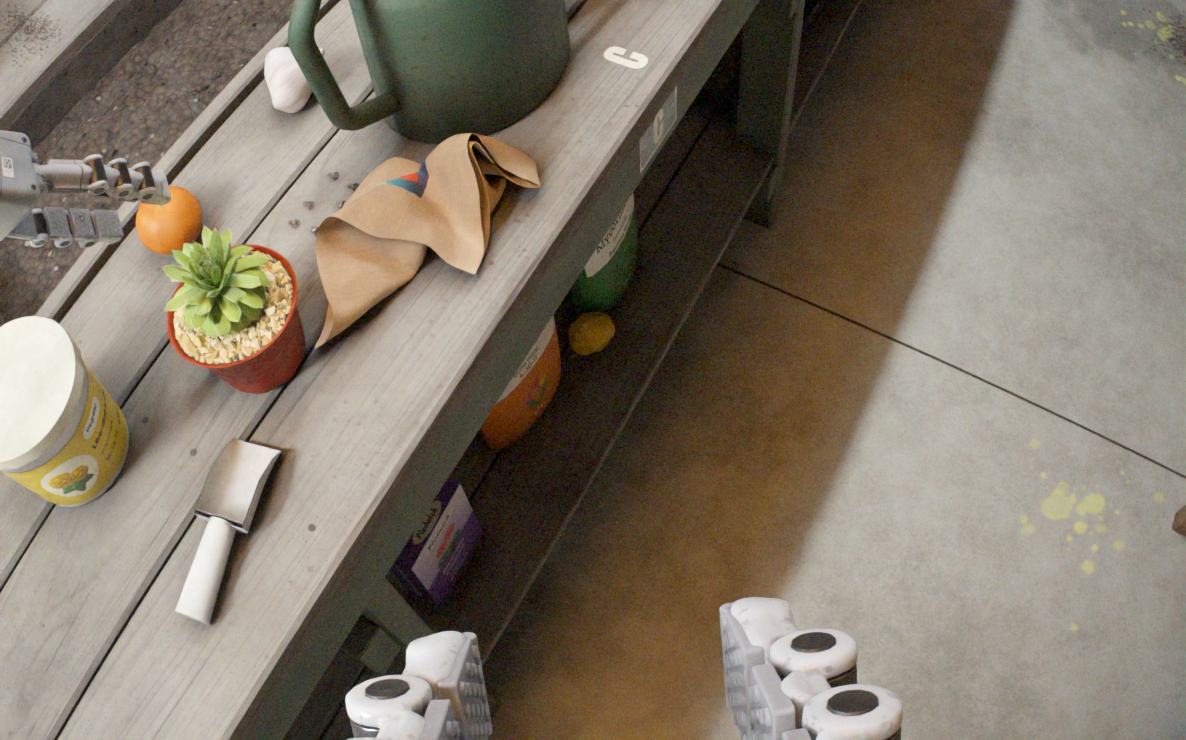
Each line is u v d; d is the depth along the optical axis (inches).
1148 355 66.12
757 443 65.76
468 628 52.48
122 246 33.29
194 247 26.21
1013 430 64.37
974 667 56.60
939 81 81.11
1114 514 60.38
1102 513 60.54
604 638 60.10
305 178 33.93
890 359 67.99
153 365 30.59
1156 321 67.49
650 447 66.29
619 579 61.94
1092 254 71.00
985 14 85.47
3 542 27.75
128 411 29.80
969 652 57.13
